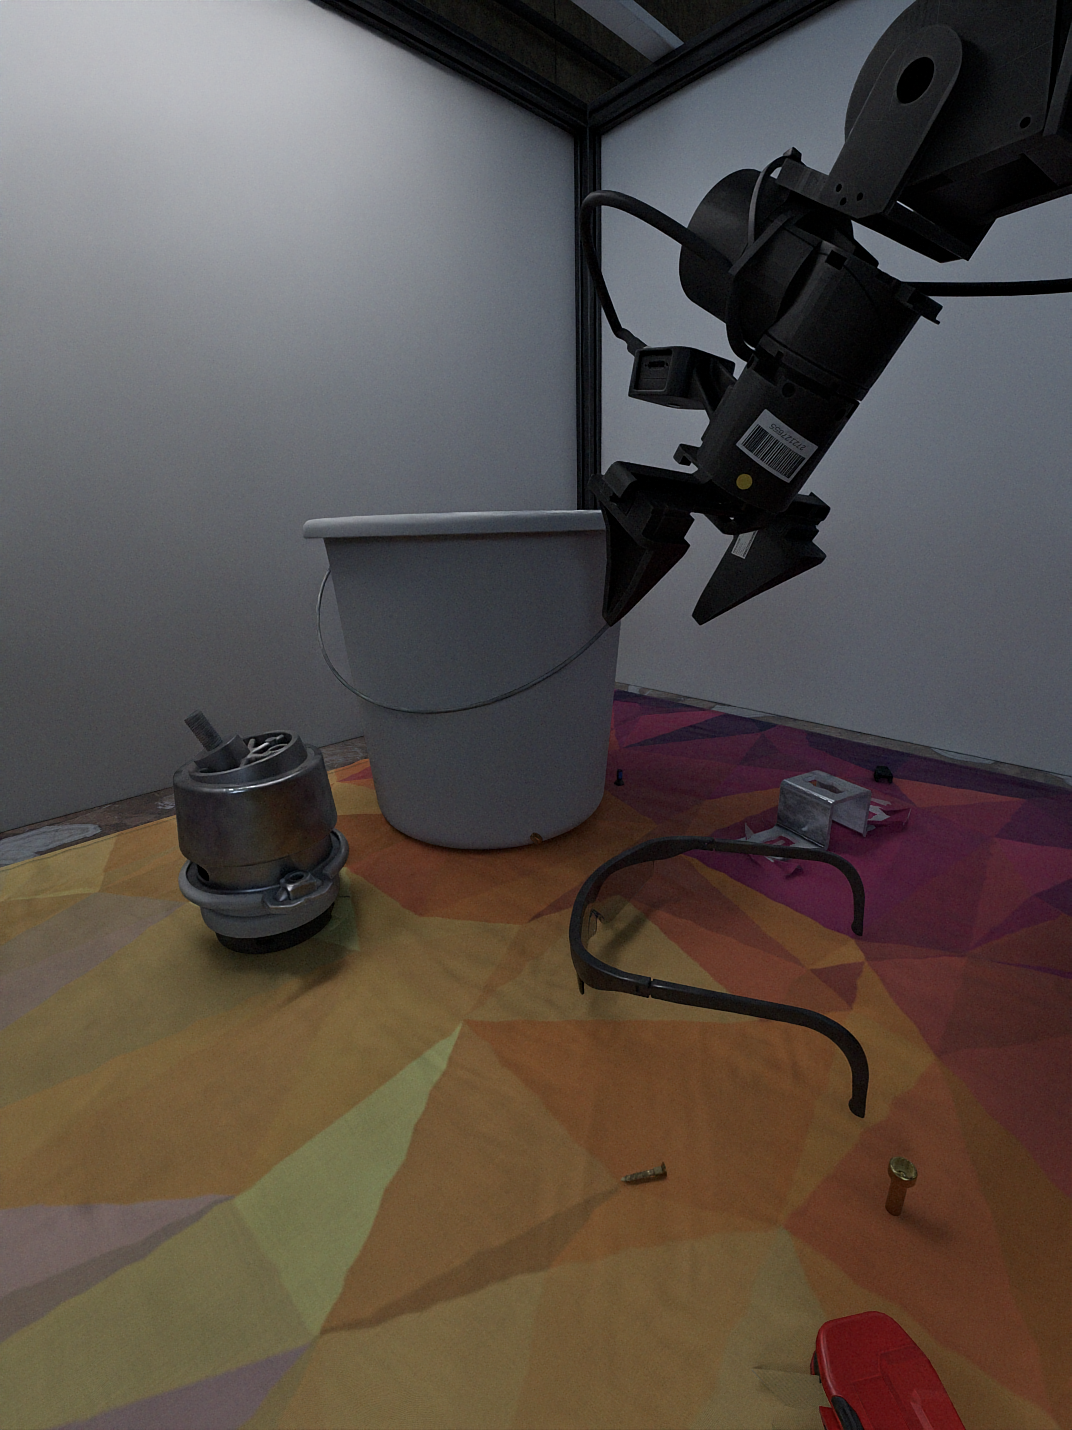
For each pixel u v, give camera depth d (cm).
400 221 73.6
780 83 69.8
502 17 171.7
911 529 71.1
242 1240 23.9
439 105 73.8
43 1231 24.0
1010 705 67.7
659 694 101.0
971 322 62.5
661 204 84.0
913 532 71.0
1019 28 18.4
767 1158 26.7
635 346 37.7
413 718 48.9
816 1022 27.2
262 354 66.4
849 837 53.9
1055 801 59.3
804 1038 33.0
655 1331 20.8
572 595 46.8
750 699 91.3
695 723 85.8
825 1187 25.3
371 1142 27.9
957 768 67.9
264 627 72.6
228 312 63.3
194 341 61.8
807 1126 28.0
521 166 83.4
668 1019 34.7
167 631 65.6
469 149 77.7
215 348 63.2
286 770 39.1
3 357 52.1
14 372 52.8
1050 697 64.8
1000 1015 33.9
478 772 49.6
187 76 56.4
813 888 46.5
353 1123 28.9
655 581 32.9
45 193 51.5
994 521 65.1
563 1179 26.1
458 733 48.4
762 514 31.7
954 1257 22.5
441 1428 18.4
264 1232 24.2
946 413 66.0
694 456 32.5
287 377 68.7
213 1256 23.3
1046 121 18.3
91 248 54.6
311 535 47.1
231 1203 25.3
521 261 86.6
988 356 62.2
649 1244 23.5
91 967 39.7
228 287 62.8
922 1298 21.3
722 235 28.3
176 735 68.2
